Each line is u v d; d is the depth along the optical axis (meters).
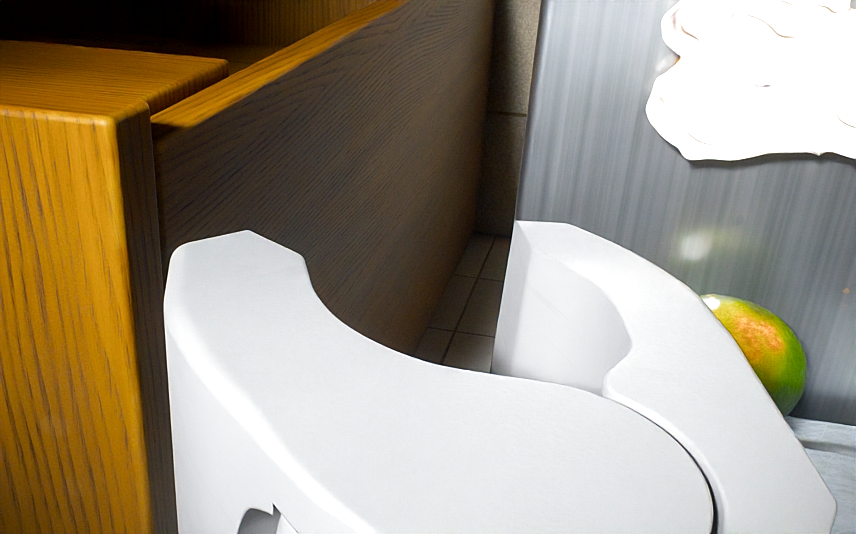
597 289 0.166
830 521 0.112
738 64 0.266
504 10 1.173
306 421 0.125
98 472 0.396
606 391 0.136
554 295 0.181
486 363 0.985
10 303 0.367
